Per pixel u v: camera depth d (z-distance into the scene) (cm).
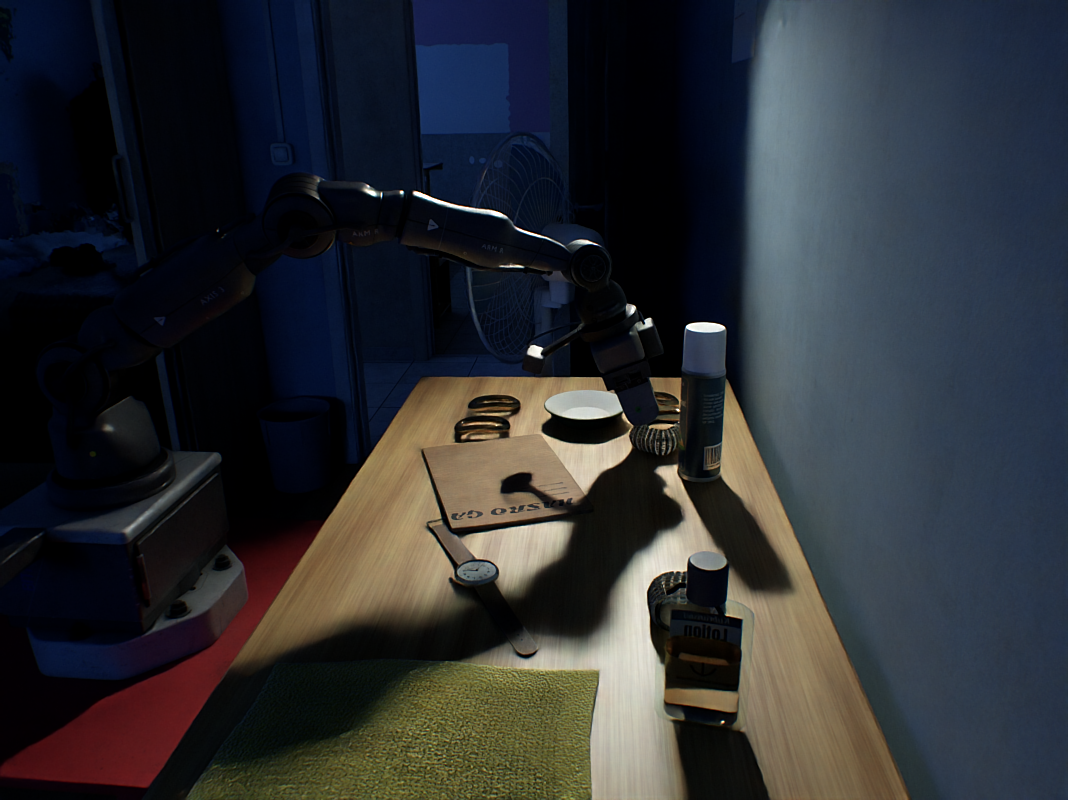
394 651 62.7
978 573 45.0
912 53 55.1
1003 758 42.1
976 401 45.4
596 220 238.2
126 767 76.2
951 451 48.6
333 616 67.2
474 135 742.1
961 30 47.5
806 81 84.0
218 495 101.4
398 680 58.9
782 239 94.9
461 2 706.4
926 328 52.4
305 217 78.4
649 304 273.8
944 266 49.7
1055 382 37.4
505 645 63.2
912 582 54.6
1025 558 40.0
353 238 81.3
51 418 87.9
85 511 87.1
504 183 754.3
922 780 52.7
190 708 83.5
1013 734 41.1
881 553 60.7
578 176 194.8
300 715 55.8
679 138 226.1
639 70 250.2
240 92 260.2
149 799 49.7
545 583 71.2
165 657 90.0
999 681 42.6
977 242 45.3
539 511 82.8
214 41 249.4
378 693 57.7
